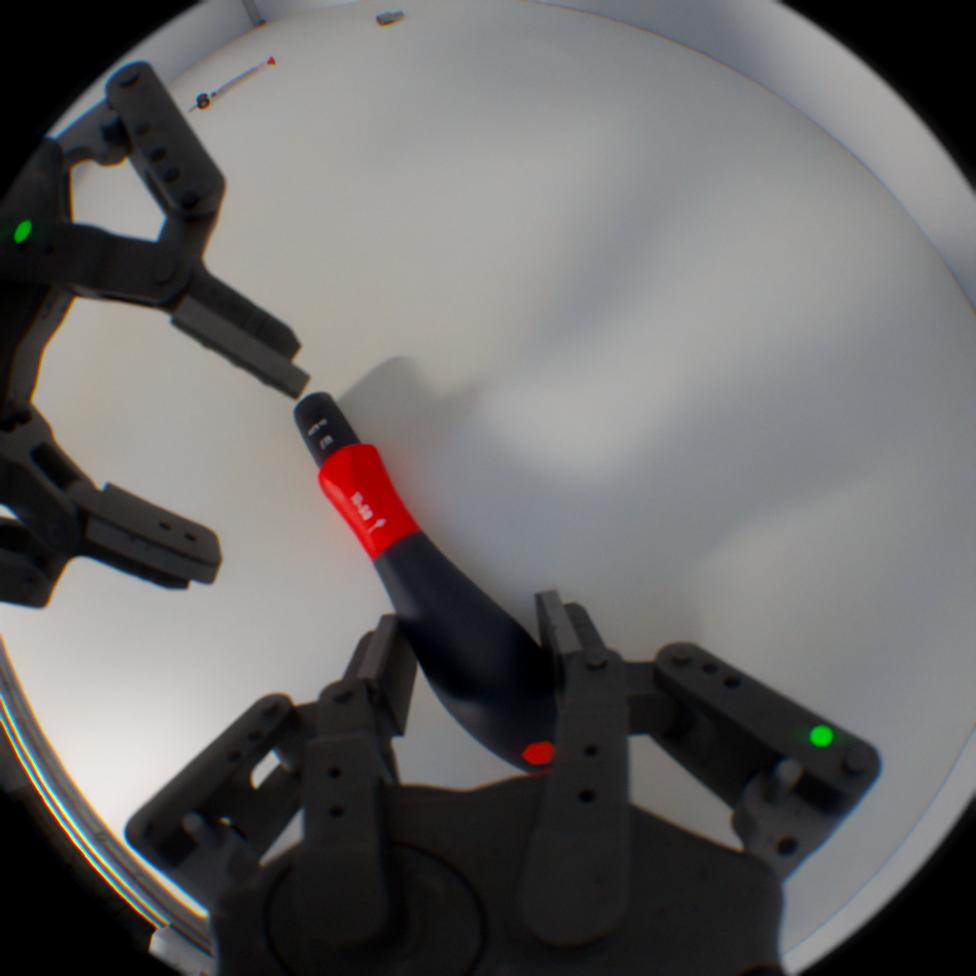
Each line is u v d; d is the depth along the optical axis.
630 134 0.154
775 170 0.151
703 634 0.130
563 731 0.055
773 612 0.129
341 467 0.117
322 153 0.159
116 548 0.057
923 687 0.115
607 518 0.135
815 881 0.101
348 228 0.151
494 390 0.140
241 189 0.160
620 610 0.132
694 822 0.120
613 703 0.065
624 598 0.132
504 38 0.175
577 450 0.138
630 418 0.138
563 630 0.096
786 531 0.132
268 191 0.157
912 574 0.125
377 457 0.126
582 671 0.077
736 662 0.128
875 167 0.144
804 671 0.125
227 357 0.066
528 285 0.144
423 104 0.161
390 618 0.116
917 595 0.124
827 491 0.133
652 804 0.123
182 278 0.051
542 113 0.157
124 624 0.137
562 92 0.160
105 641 0.137
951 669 0.113
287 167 0.159
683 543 0.133
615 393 0.139
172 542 0.069
